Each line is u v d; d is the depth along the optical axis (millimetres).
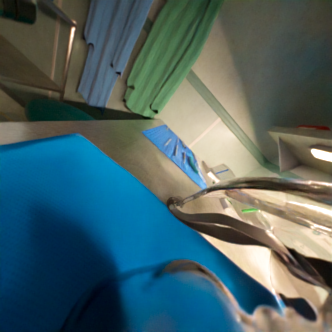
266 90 571
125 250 80
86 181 93
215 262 142
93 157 116
